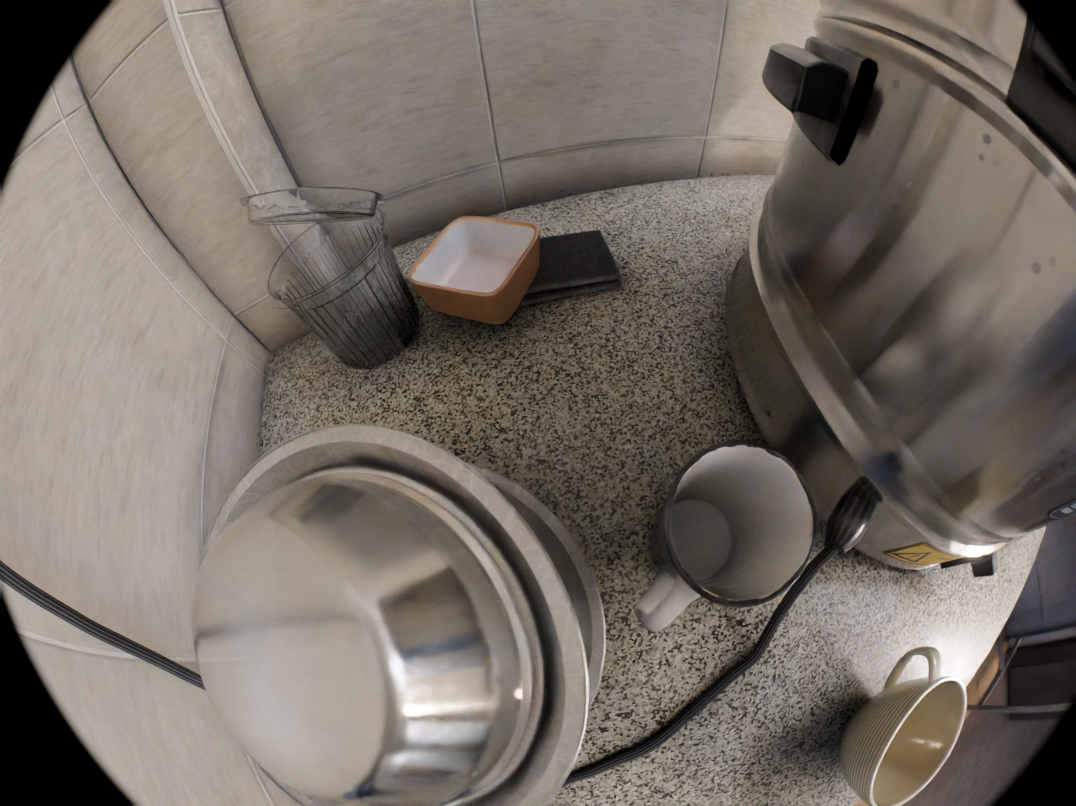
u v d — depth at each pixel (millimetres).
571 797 138
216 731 75
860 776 74
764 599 130
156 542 116
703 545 227
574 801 136
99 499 77
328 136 255
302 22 138
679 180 459
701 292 343
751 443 167
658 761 151
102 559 63
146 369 144
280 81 177
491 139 337
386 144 294
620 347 313
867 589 193
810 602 198
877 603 185
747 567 184
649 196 434
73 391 68
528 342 319
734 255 373
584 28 244
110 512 83
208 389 220
